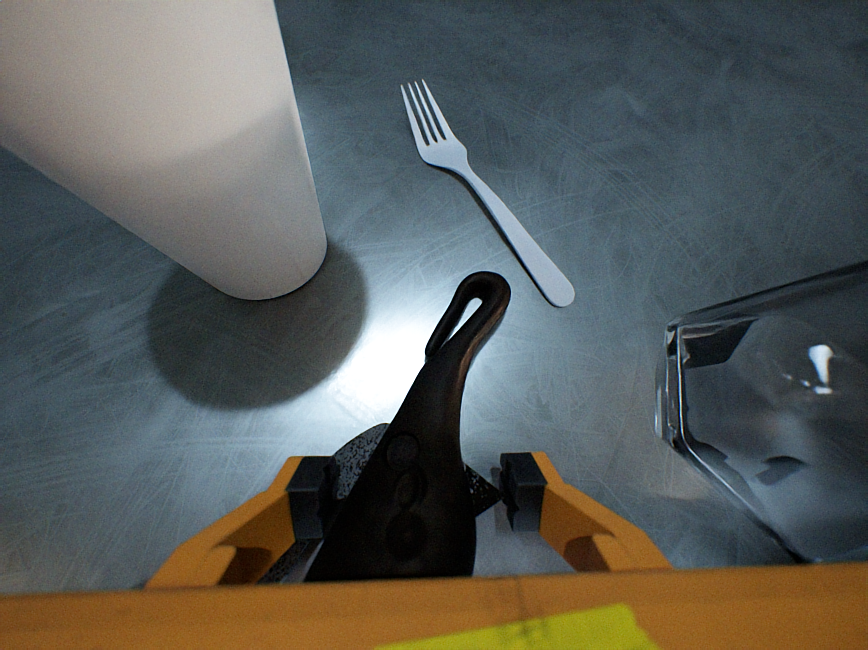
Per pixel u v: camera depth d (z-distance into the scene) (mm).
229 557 64
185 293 137
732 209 191
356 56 217
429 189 174
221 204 84
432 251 158
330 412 123
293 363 129
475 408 129
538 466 94
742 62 264
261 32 67
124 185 70
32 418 113
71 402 116
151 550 101
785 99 247
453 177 180
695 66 255
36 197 149
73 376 120
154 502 106
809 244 185
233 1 58
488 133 198
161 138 63
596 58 245
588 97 224
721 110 233
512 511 91
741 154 214
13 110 53
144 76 54
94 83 52
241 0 60
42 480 106
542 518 89
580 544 78
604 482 122
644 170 198
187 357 126
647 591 51
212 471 112
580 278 160
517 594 51
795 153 220
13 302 129
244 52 64
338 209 163
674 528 118
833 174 215
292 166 96
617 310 154
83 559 99
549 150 197
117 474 109
